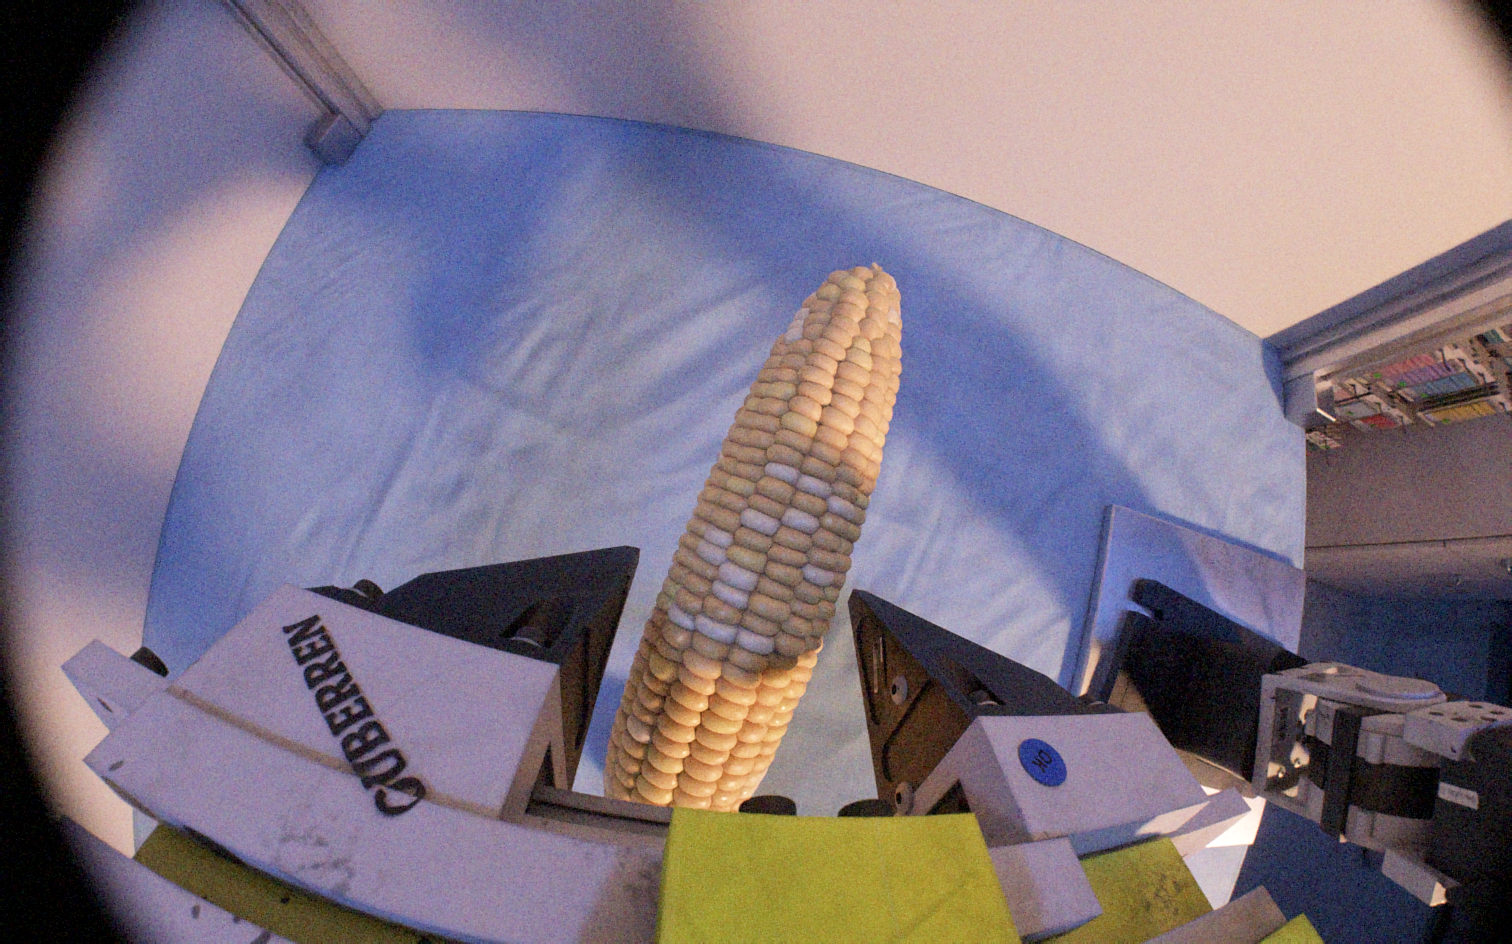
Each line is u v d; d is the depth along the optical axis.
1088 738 0.062
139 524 0.215
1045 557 0.290
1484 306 0.150
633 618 0.266
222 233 0.238
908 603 0.279
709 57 0.261
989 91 0.238
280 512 0.255
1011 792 0.050
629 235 0.311
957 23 0.201
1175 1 0.143
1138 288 0.336
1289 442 0.325
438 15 0.226
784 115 0.302
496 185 0.313
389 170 0.312
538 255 0.304
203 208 0.213
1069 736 0.062
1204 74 0.170
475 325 0.291
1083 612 0.285
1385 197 0.166
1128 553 0.283
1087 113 0.227
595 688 0.080
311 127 0.280
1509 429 0.457
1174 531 0.288
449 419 0.278
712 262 0.310
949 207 0.334
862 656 0.110
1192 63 0.168
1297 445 0.326
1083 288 0.330
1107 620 0.274
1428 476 0.641
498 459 0.276
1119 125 0.225
